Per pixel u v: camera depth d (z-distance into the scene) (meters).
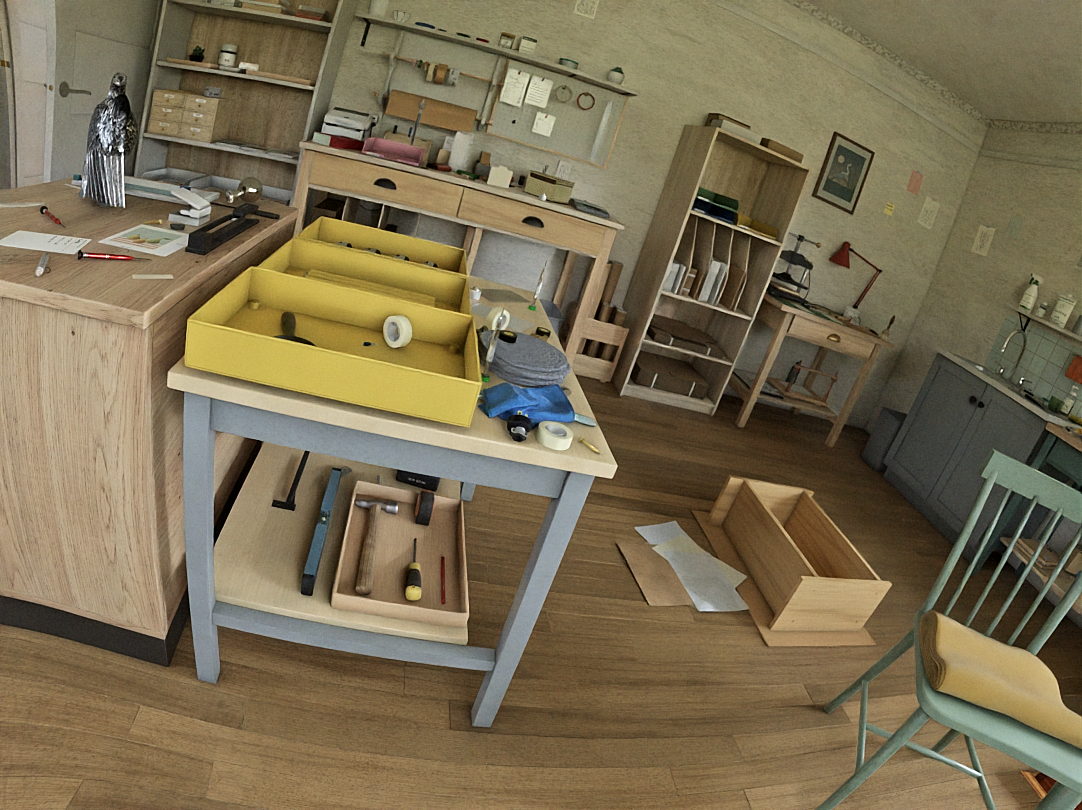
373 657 1.282
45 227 0.883
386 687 1.216
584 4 2.823
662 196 3.292
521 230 2.673
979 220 3.415
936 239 3.684
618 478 2.440
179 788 0.821
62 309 0.687
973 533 2.598
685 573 1.942
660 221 3.252
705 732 1.334
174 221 1.133
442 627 1.134
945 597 2.246
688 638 1.657
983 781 1.090
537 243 3.357
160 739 0.887
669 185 3.222
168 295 0.790
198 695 1.011
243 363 0.773
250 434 0.845
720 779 1.201
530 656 1.437
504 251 3.350
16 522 0.826
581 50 2.932
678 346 3.266
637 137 3.174
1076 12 1.852
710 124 3.064
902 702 1.565
